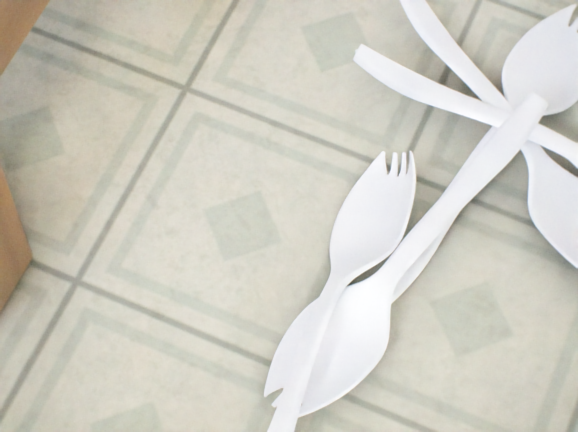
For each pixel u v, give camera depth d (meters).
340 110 0.561
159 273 0.524
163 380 0.503
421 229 0.510
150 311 0.516
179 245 0.530
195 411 0.498
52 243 0.530
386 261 0.528
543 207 0.531
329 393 0.495
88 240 0.531
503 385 0.504
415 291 0.522
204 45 0.576
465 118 0.560
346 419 0.497
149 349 0.509
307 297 0.520
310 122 0.558
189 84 0.566
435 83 0.543
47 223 0.534
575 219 0.535
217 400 0.500
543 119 0.560
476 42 0.578
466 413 0.499
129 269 0.525
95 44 0.575
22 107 0.560
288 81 0.568
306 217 0.537
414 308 0.519
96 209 0.537
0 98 0.561
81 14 0.583
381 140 0.554
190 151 0.551
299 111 0.560
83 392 0.501
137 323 0.514
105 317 0.515
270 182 0.544
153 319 0.515
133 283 0.522
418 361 0.508
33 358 0.507
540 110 0.529
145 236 0.532
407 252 0.506
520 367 0.508
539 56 0.570
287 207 0.539
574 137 0.556
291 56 0.574
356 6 0.587
